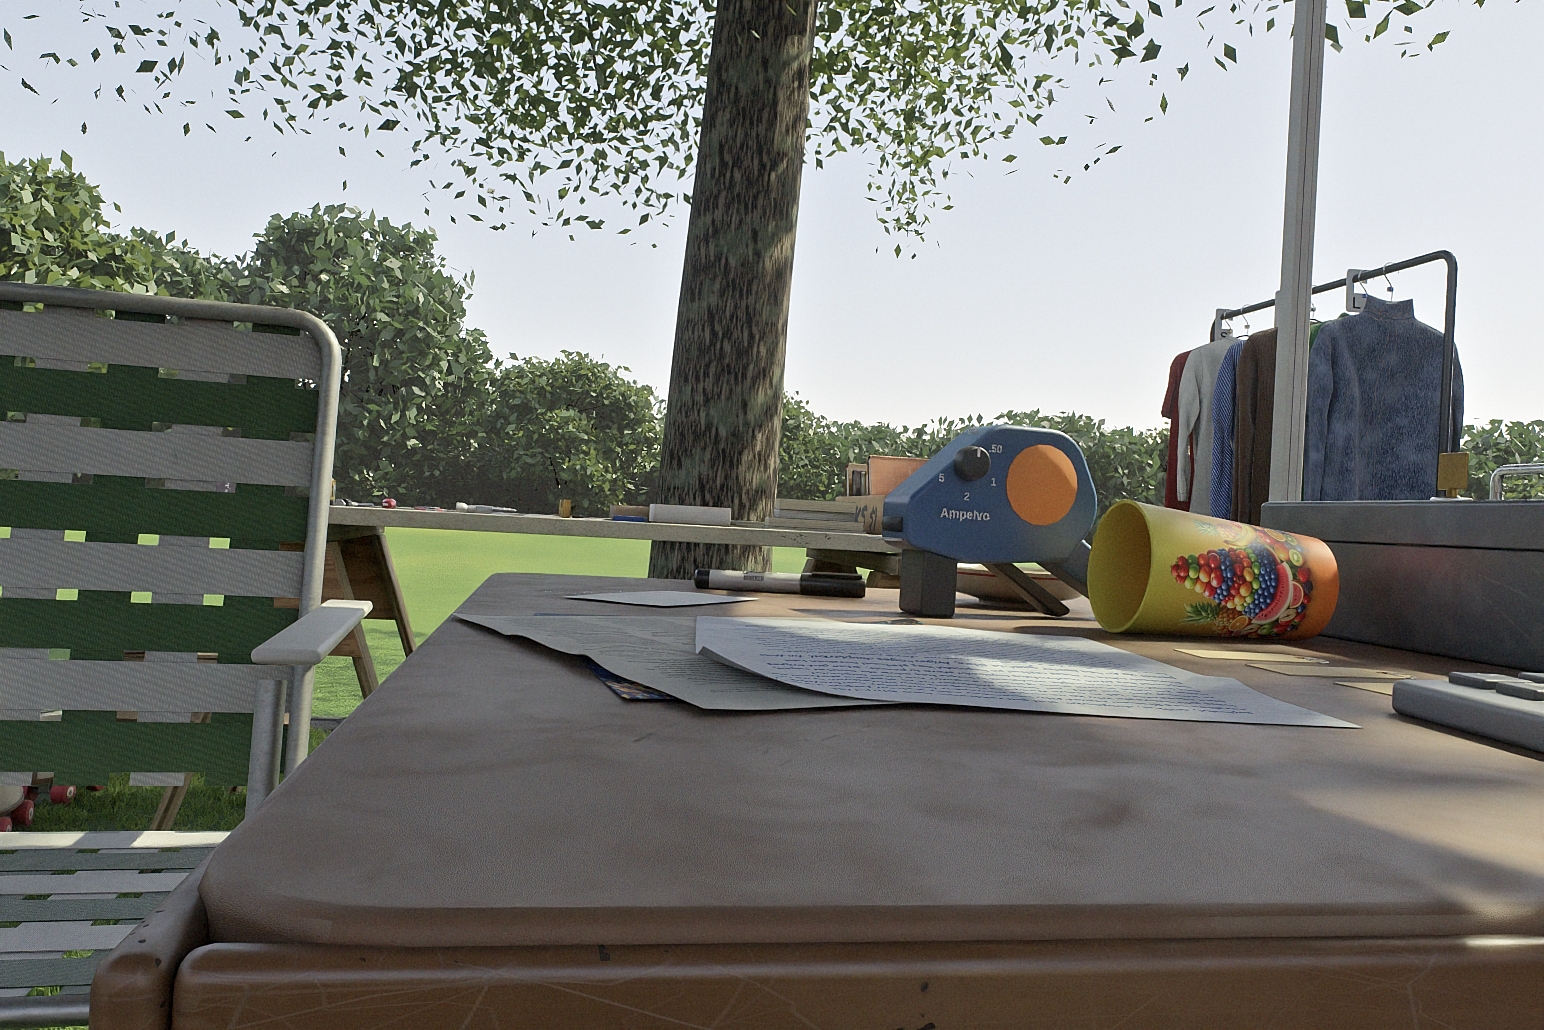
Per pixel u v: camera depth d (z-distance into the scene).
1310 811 0.254
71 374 1.287
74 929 0.928
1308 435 3.326
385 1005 0.155
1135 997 0.174
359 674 2.315
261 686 0.891
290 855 0.184
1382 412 3.380
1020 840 0.217
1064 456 0.772
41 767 1.205
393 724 0.295
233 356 1.334
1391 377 3.360
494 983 0.157
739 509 6.879
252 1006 0.152
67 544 1.252
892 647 0.518
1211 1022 0.176
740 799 0.236
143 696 1.241
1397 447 3.380
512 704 0.334
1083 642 0.620
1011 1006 0.171
